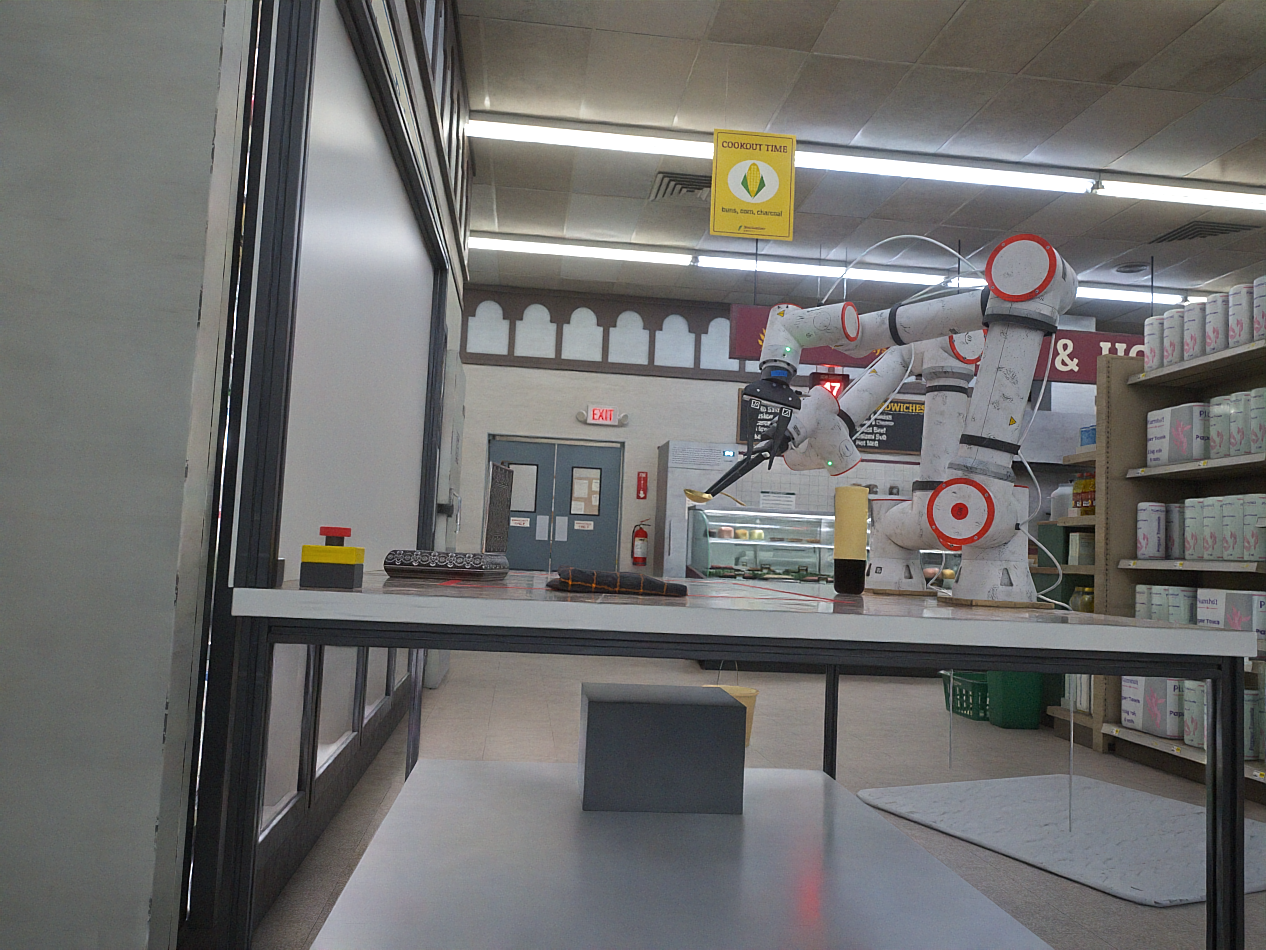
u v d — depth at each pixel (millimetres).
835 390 8558
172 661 1512
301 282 1397
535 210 8186
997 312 1674
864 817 2438
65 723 1484
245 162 1742
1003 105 5963
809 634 1219
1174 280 9262
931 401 2227
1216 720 1291
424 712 5008
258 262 1189
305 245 1408
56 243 1533
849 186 7351
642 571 10533
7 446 1503
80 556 1504
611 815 2343
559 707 5379
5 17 1549
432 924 1614
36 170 1537
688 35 5338
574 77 5869
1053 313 1662
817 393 2113
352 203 1716
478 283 10533
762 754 4335
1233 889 1262
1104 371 4911
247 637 1165
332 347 1620
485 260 9679
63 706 1486
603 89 6004
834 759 2947
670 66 5683
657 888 1842
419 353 2713
